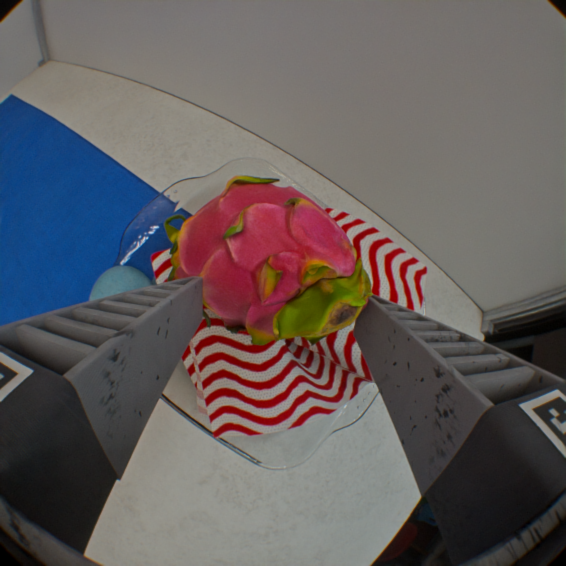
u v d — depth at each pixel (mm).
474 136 179
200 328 194
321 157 322
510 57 88
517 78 100
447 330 68
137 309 60
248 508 206
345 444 254
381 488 245
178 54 251
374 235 192
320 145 305
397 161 264
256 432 168
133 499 176
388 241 193
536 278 242
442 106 177
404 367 61
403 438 53
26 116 247
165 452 207
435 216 293
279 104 277
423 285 180
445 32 110
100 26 204
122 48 255
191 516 187
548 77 73
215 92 299
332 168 328
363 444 258
